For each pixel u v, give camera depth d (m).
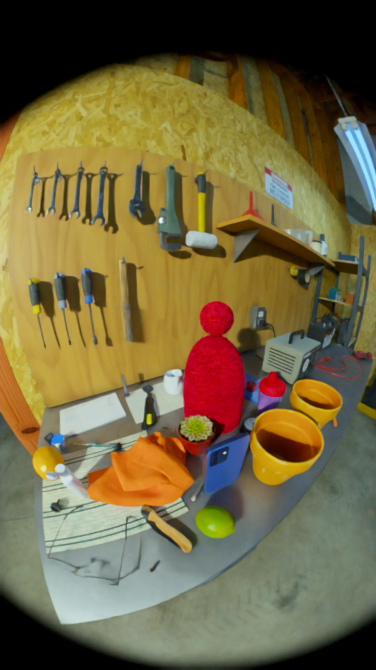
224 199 0.541
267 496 0.279
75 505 0.218
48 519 0.167
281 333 1.131
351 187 1.226
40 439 0.343
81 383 0.518
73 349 0.467
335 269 1.386
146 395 0.588
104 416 0.468
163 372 0.706
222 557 0.173
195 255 0.589
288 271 0.944
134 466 0.319
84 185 0.276
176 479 0.284
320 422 0.360
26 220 0.227
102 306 0.479
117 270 0.462
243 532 0.215
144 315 0.574
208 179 0.466
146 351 0.629
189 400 0.430
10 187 0.138
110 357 0.554
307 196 0.829
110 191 0.331
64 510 0.199
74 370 0.489
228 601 0.336
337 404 0.372
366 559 0.325
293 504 0.253
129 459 0.338
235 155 0.468
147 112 0.201
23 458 0.923
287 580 0.402
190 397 0.419
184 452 0.366
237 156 0.474
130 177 0.336
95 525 0.195
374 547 0.369
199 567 0.157
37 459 0.230
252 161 0.519
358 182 1.093
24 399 0.410
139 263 0.492
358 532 0.526
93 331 0.455
